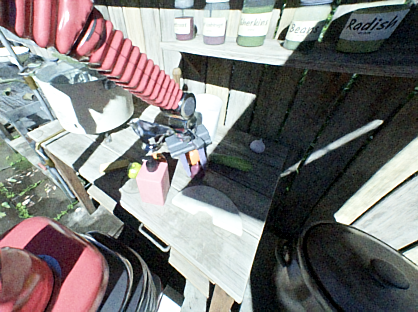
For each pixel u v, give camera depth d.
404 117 0.594
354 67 0.435
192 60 0.786
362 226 0.849
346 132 0.688
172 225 0.555
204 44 0.649
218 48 0.601
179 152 0.548
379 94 0.594
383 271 0.510
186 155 0.696
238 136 0.866
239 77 0.801
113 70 0.291
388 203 0.744
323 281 0.540
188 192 0.612
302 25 0.494
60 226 0.538
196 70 0.844
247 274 0.461
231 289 0.441
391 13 0.422
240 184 0.658
